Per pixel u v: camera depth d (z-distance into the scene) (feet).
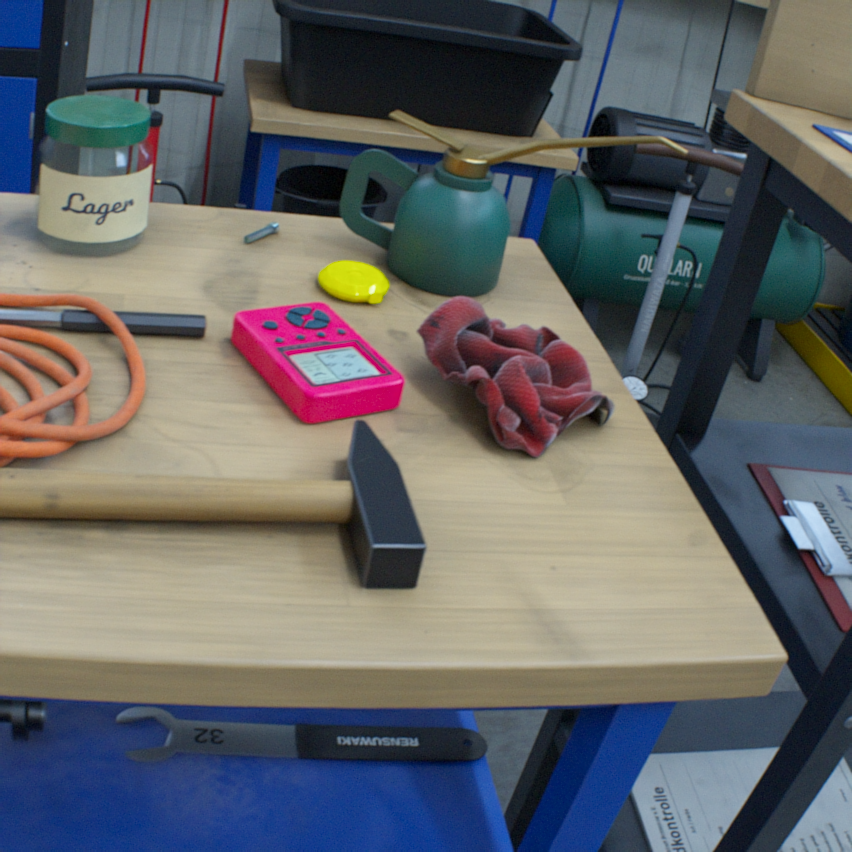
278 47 8.471
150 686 1.486
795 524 2.890
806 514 2.963
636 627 1.703
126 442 1.871
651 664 1.641
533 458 2.070
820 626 2.578
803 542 2.822
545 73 6.895
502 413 2.033
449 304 2.181
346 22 6.390
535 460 2.065
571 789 2.006
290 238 2.729
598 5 8.673
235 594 1.603
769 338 8.869
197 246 2.594
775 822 2.566
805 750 2.441
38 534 1.624
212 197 9.111
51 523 1.652
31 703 2.508
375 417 2.090
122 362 2.089
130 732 2.658
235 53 8.433
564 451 2.112
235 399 2.052
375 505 1.705
